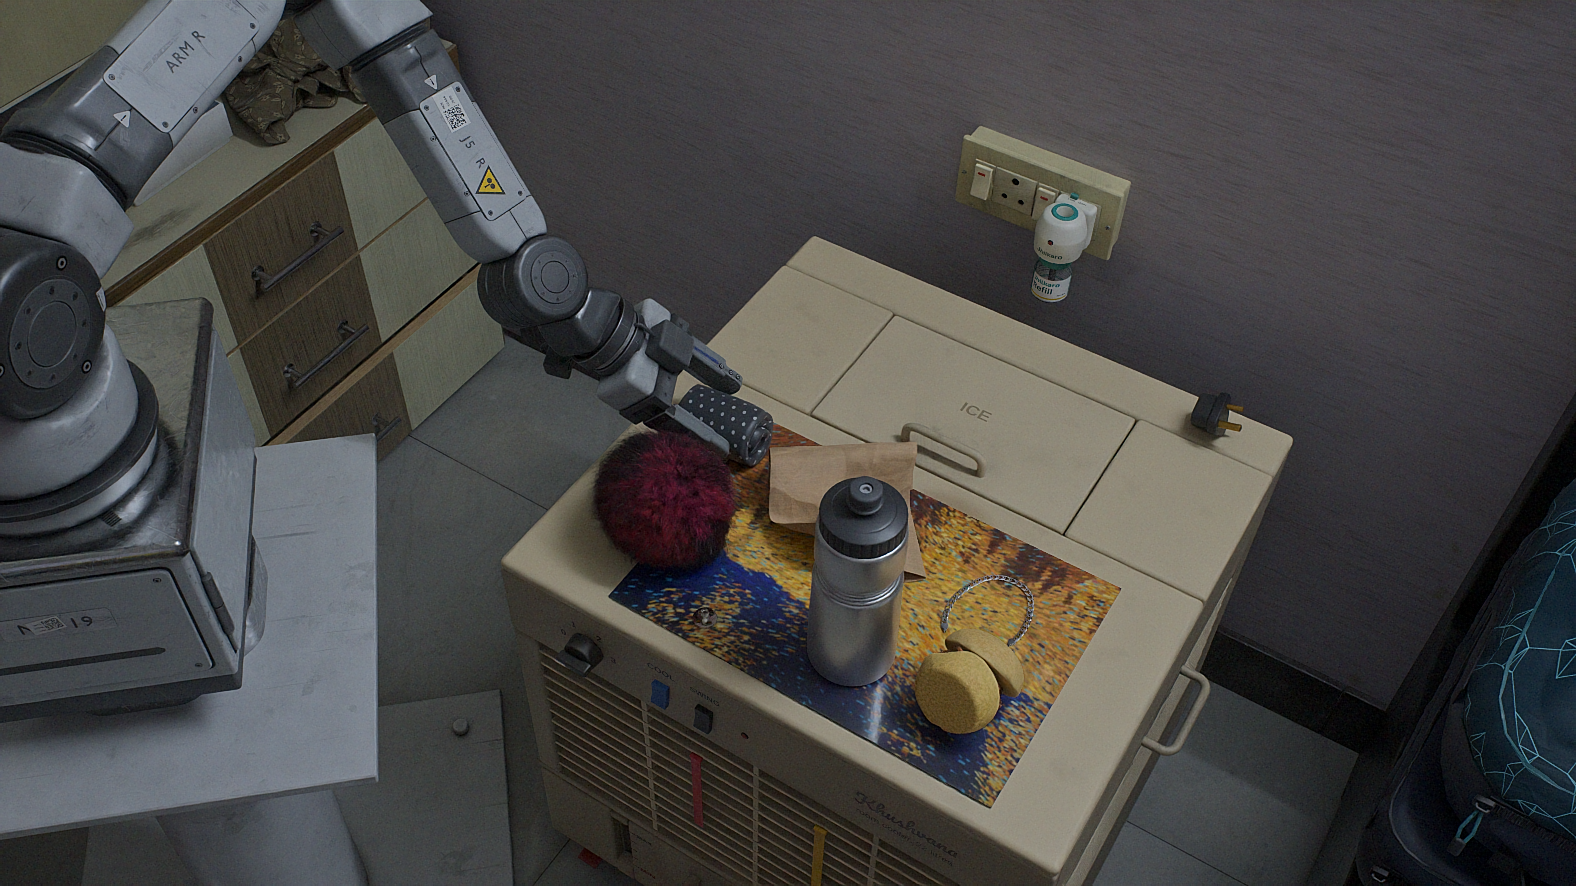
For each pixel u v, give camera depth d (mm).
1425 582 1602
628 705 1367
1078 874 1348
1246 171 1402
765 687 1218
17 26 1488
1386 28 1242
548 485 2093
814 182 1729
